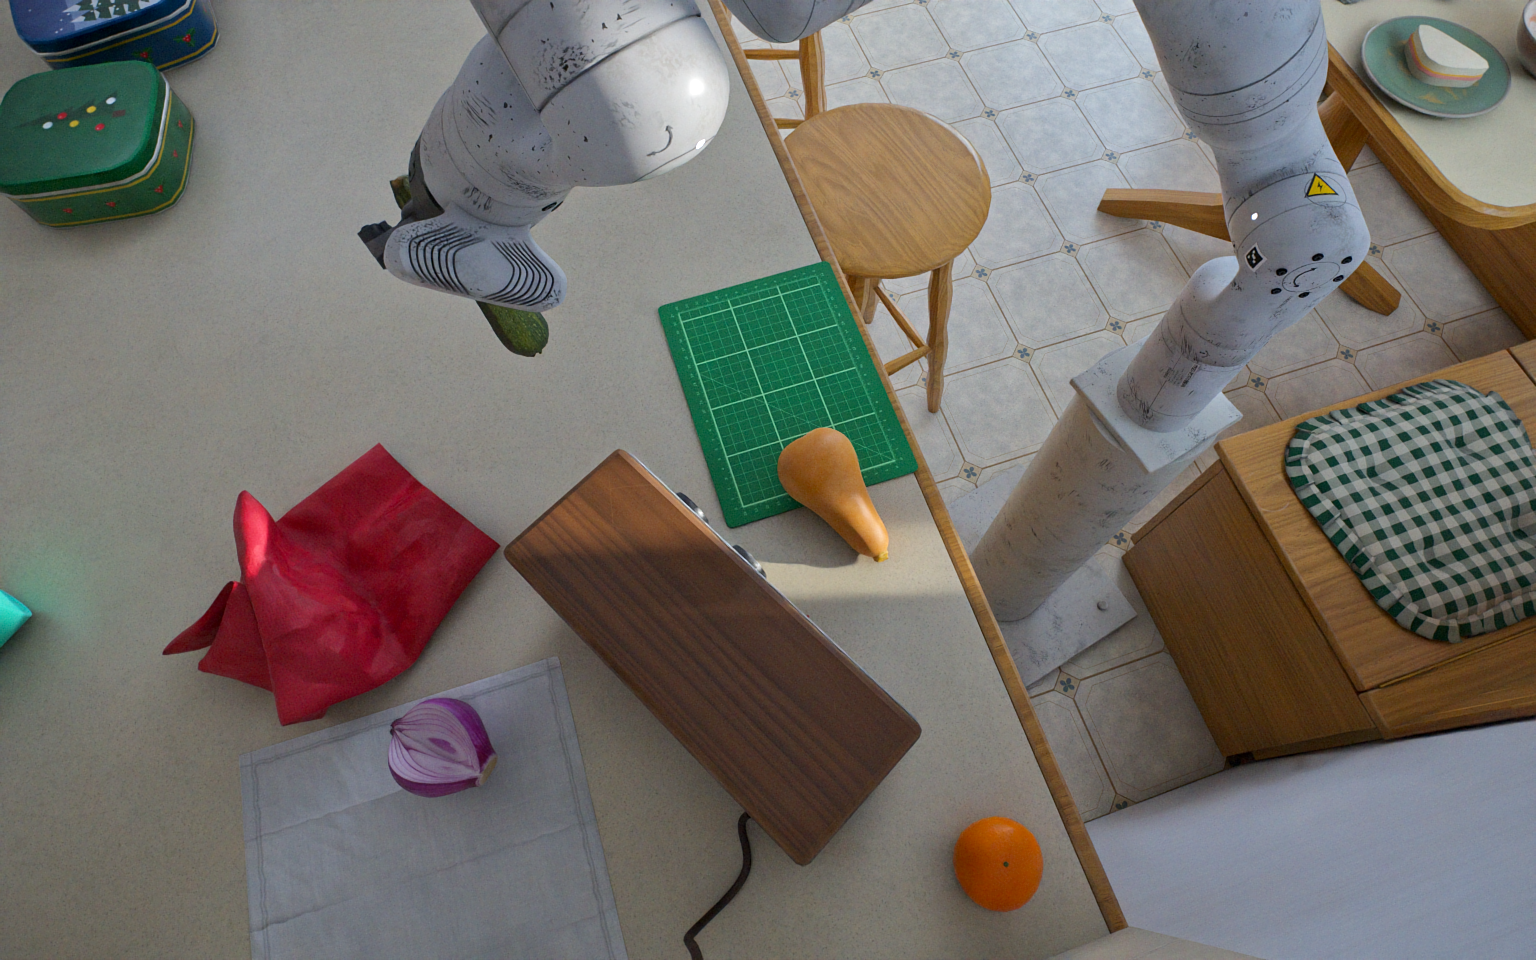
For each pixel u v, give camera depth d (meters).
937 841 0.617
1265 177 0.669
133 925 0.601
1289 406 1.785
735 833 0.622
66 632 0.691
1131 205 1.950
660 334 0.801
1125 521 1.116
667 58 0.277
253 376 0.790
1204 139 0.582
